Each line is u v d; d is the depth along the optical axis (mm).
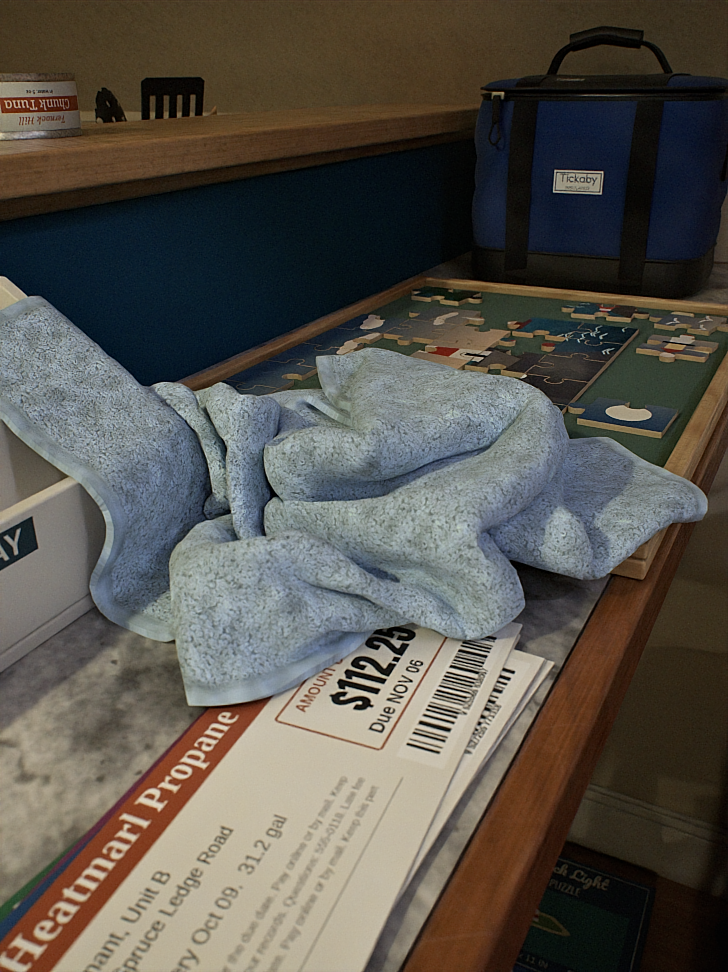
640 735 1454
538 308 848
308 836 273
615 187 897
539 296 889
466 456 423
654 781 1476
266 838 272
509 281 985
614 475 474
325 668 350
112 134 636
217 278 723
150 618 386
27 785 301
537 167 921
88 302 603
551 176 918
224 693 326
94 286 605
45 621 374
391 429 394
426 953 241
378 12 1071
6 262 538
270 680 334
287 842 271
